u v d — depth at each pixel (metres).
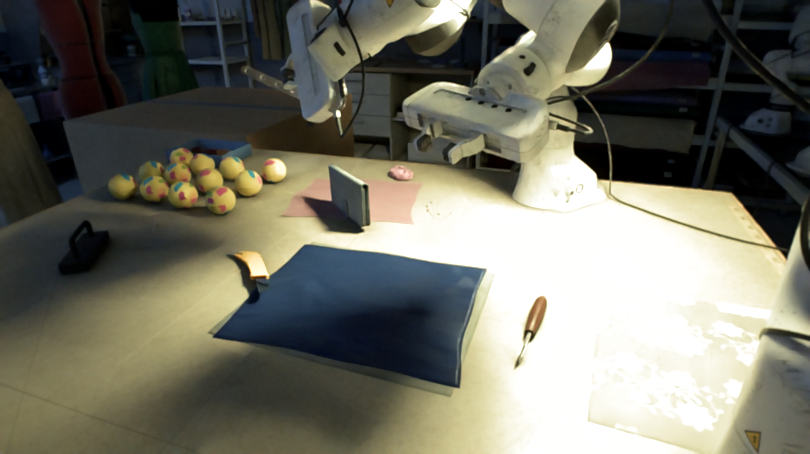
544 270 0.849
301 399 0.577
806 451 0.300
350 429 0.535
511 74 0.607
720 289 0.785
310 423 0.543
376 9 0.646
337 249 0.928
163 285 0.814
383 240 0.962
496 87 0.638
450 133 0.616
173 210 1.112
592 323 0.707
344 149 2.446
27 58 3.943
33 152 2.140
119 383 0.600
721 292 0.777
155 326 0.709
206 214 1.089
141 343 0.673
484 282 0.815
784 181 1.815
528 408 0.560
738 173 3.431
